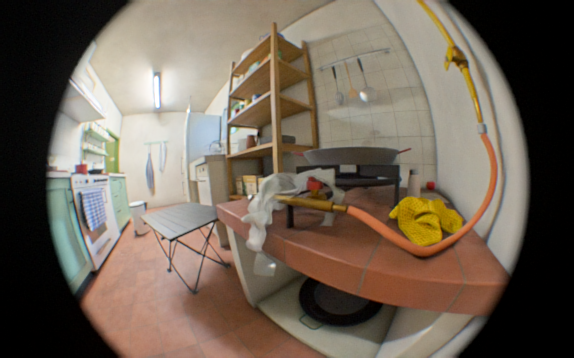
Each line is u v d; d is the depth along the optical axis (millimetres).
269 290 645
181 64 1220
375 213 333
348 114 824
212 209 932
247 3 555
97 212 437
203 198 1452
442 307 53
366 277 145
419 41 186
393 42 427
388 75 558
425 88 396
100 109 442
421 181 556
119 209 1037
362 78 688
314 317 467
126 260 600
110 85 603
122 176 1288
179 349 182
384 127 675
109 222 681
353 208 202
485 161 79
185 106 2656
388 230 159
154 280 564
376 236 219
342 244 216
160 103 2029
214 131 2273
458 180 216
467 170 158
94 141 659
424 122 486
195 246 1203
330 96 886
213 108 2732
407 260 131
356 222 296
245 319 486
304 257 222
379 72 592
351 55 679
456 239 103
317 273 205
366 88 640
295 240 247
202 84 2000
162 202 2708
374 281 136
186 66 1318
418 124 517
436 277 76
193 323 369
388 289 120
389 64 523
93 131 528
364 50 598
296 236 262
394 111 606
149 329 193
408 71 452
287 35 1028
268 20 860
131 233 1109
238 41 1157
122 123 1616
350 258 174
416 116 514
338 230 270
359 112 768
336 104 868
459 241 104
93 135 586
